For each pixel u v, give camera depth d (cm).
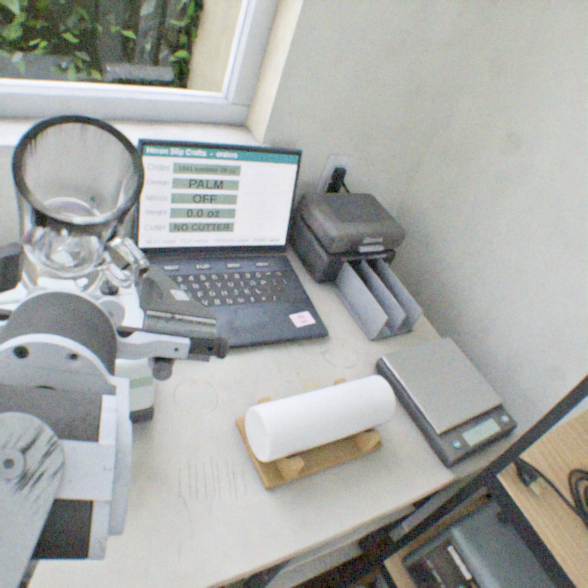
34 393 14.0
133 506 52.8
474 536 70.6
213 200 84.4
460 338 108.9
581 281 81.7
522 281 93.0
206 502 56.1
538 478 60.0
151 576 47.5
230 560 51.5
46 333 17.5
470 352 106.6
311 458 64.0
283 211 92.0
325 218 90.0
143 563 48.3
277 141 90.8
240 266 89.4
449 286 110.4
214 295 81.7
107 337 20.9
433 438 71.4
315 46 79.5
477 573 67.1
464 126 101.0
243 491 58.7
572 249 82.7
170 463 58.5
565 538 55.7
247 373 73.5
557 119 81.9
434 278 114.3
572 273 83.2
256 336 77.6
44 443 11.8
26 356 16.9
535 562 69.6
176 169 78.9
